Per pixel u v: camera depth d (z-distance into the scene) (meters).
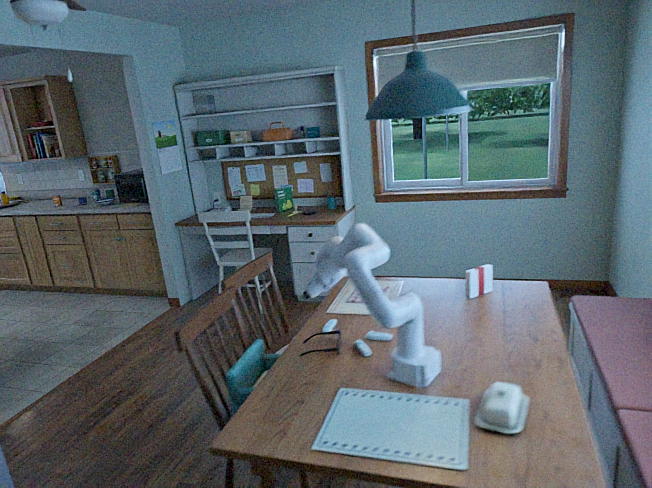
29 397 3.127
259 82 4.103
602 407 2.085
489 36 3.598
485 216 3.998
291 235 3.985
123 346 3.715
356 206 4.325
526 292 2.142
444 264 4.229
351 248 1.620
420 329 1.533
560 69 3.518
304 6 3.956
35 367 3.519
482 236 4.054
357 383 1.577
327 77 4.060
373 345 1.811
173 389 3.057
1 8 2.776
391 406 1.434
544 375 1.521
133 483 2.293
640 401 1.823
